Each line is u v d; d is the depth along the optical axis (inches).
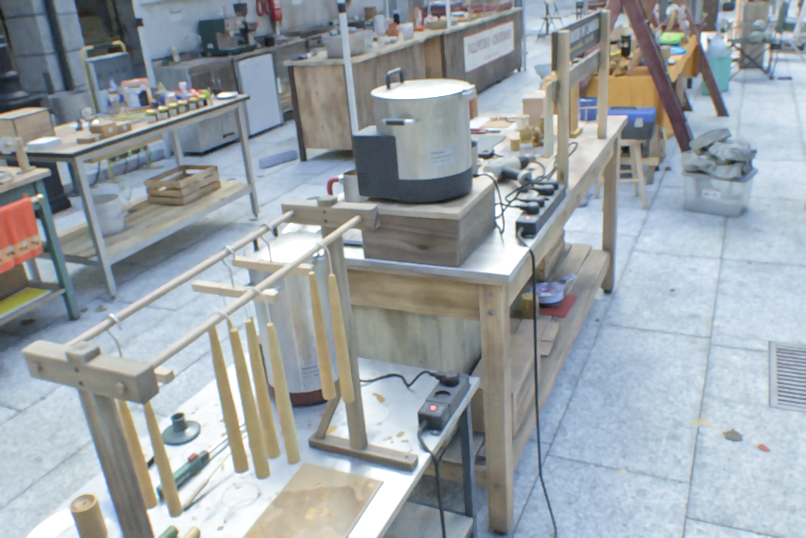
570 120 100.76
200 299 150.84
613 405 103.93
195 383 119.40
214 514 54.08
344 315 53.49
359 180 71.87
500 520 80.97
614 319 127.77
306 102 243.17
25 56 345.92
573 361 115.93
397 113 67.09
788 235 156.19
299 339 63.55
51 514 55.45
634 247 157.17
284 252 61.91
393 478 56.27
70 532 53.36
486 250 73.29
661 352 116.17
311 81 239.11
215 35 281.65
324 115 242.18
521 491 88.87
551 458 94.26
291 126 313.21
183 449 62.00
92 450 104.19
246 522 53.01
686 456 92.22
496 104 320.70
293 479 56.90
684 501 84.77
